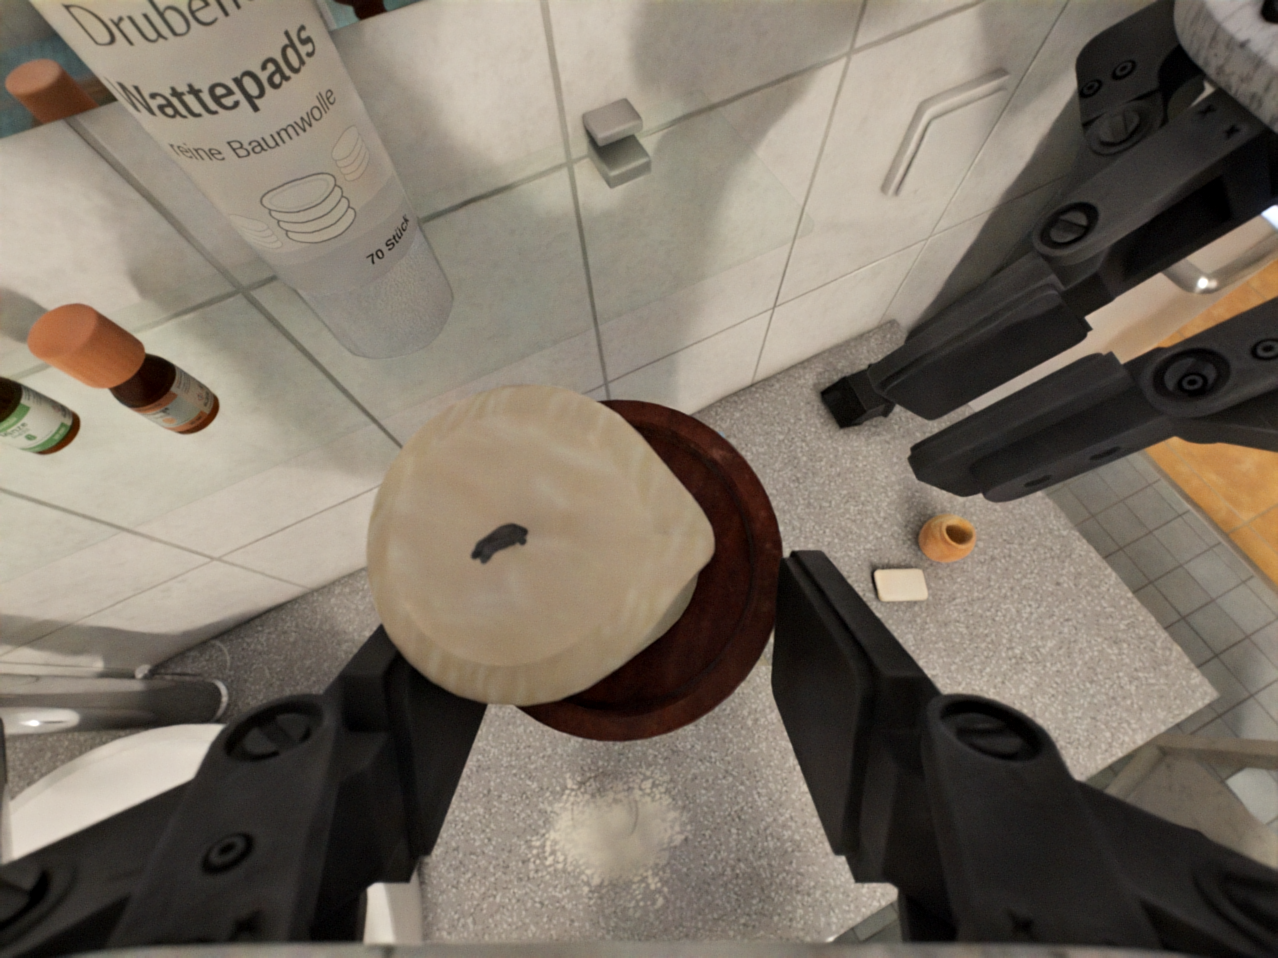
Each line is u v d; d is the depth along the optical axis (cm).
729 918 51.5
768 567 11.1
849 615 7.8
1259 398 9.0
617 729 11.0
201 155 16.1
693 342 57.4
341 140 17.5
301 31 15.3
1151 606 140.5
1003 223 67.1
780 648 10.3
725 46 31.6
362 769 6.2
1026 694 57.4
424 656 6.4
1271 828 122.1
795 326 64.9
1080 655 58.6
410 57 25.2
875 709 6.7
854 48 35.8
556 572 6.5
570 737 57.9
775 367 72.1
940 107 42.6
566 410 6.7
